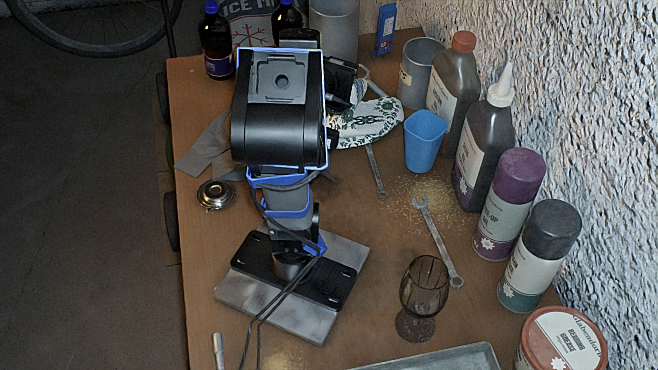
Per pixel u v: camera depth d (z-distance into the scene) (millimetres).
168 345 1773
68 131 2308
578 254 901
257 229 995
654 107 695
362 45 1316
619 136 770
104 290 1884
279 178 643
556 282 981
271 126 593
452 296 935
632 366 816
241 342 884
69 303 1855
